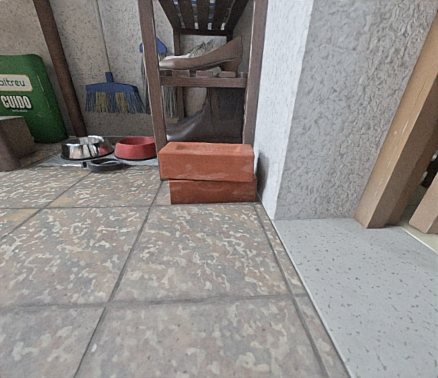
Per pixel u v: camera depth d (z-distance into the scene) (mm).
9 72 836
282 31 360
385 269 322
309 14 277
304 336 232
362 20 283
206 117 601
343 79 318
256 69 488
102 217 436
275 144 404
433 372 204
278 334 234
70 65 973
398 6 279
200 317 249
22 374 197
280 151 378
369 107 341
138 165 718
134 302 266
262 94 488
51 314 249
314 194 416
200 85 515
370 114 346
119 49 957
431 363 211
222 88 568
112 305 262
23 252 341
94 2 830
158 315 251
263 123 483
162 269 314
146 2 417
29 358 209
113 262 325
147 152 761
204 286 289
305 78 313
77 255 337
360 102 336
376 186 388
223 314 253
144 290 281
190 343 224
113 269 312
